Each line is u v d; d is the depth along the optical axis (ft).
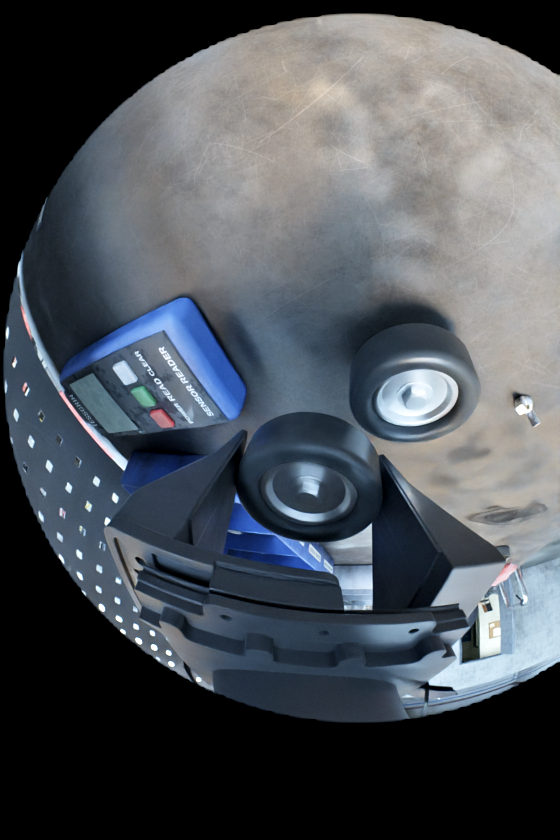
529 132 0.298
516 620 13.247
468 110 0.293
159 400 0.532
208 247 0.440
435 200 0.393
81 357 0.501
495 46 0.171
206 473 0.291
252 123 0.313
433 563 0.256
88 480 0.779
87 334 0.546
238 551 1.339
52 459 0.601
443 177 0.369
